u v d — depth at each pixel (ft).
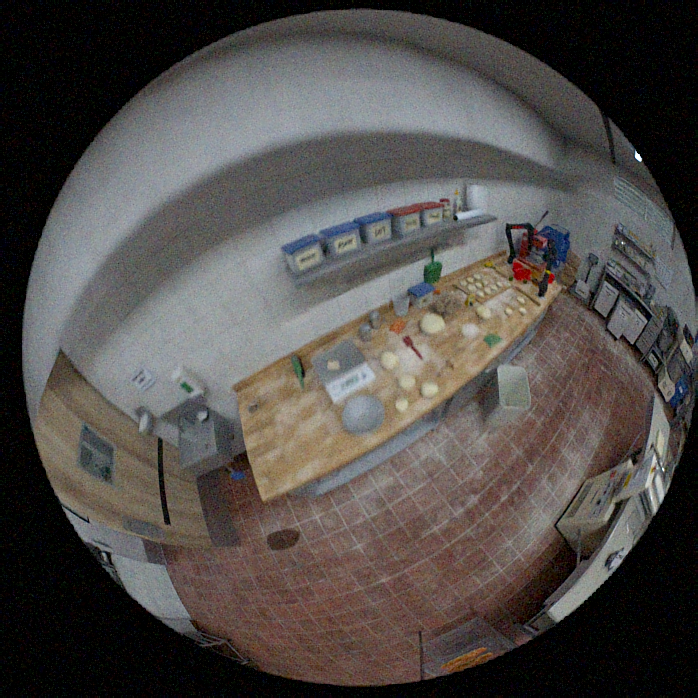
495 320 4.377
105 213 0.887
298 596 2.779
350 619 2.157
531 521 3.115
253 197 2.381
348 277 4.164
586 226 5.935
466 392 4.526
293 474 3.010
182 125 0.892
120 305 1.911
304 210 2.916
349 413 3.468
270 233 2.893
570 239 7.619
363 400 3.546
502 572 2.335
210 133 1.297
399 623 1.888
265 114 1.494
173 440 4.118
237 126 1.443
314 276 2.893
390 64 1.180
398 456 5.569
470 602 1.922
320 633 1.647
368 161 2.751
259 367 4.396
